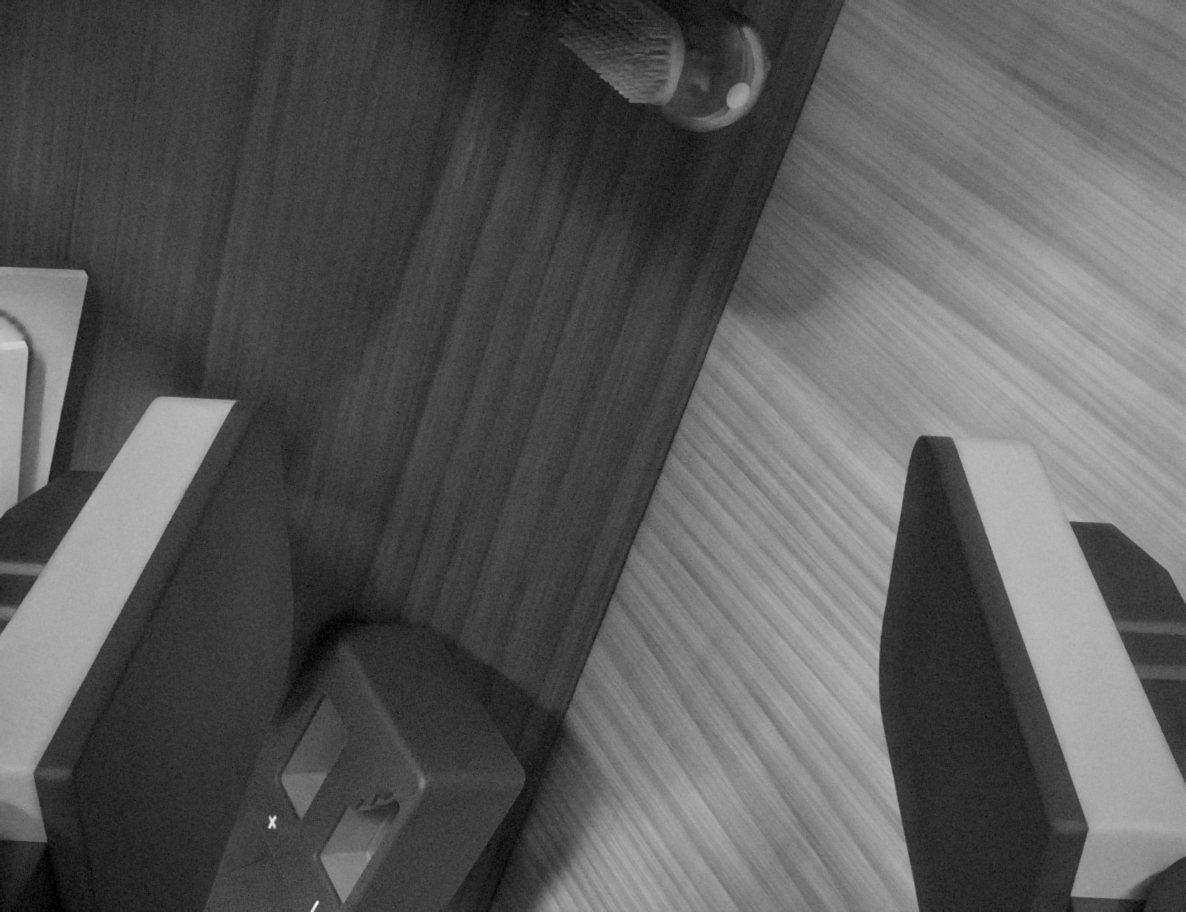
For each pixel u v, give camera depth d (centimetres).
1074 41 24.8
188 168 23.6
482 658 35.9
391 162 25.6
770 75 29.0
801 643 31.7
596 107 27.2
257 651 9.4
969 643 7.8
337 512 30.2
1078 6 24.7
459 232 27.3
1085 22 24.6
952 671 8.1
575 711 39.3
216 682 8.4
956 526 8.2
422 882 31.1
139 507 8.0
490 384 30.2
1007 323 26.5
